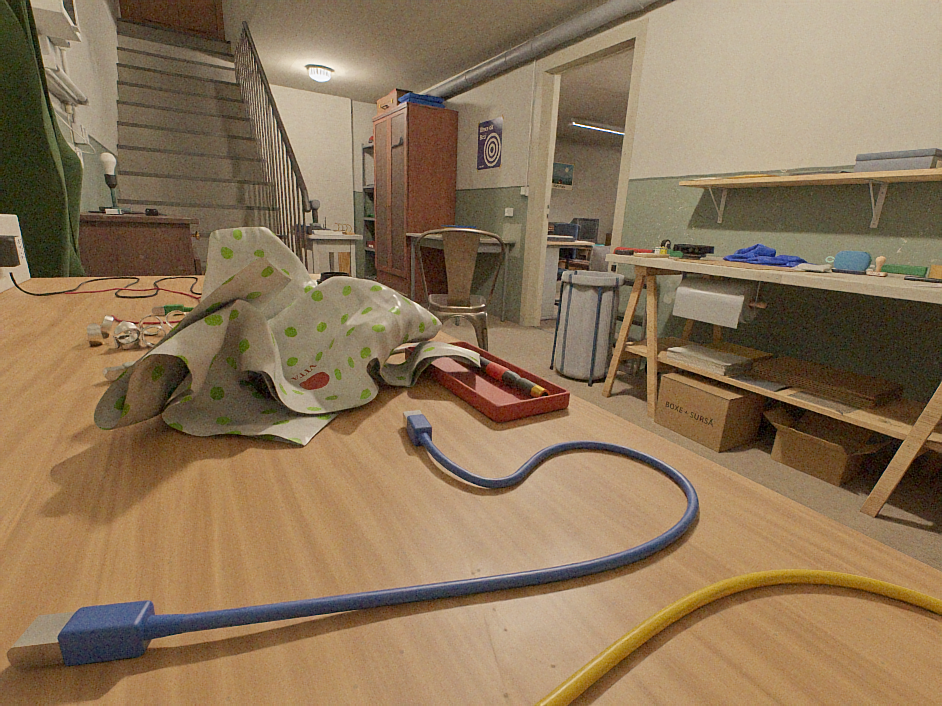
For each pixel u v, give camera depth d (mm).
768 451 1994
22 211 961
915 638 167
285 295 424
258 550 195
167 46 4406
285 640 154
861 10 1950
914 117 1845
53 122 1027
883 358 2009
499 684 143
